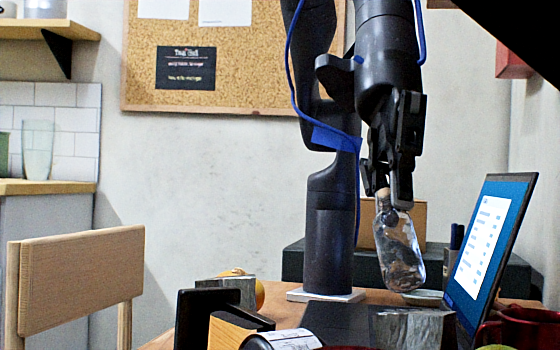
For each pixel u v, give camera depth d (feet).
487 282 2.902
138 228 4.373
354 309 3.695
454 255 4.273
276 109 7.133
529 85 5.728
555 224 4.486
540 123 5.163
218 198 7.308
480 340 2.638
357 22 2.665
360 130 4.234
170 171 7.401
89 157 7.528
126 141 7.488
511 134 6.649
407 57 2.485
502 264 2.773
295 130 7.162
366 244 5.192
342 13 7.013
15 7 7.260
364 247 5.193
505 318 2.497
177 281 7.388
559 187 4.413
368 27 2.578
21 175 6.941
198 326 2.756
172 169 7.397
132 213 7.477
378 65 2.462
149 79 7.373
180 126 7.380
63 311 3.544
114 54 7.511
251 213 7.245
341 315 3.514
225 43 7.226
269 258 7.212
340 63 2.593
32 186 6.226
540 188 5.054
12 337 3.281
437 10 6.908
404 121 2.257
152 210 7.437
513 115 6.570
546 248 4.744
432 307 4.081
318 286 4.132
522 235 5.763
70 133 7.567
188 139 7.365
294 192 7.164
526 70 5.345
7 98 7.699
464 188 6.864
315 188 4.154
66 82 7.610
